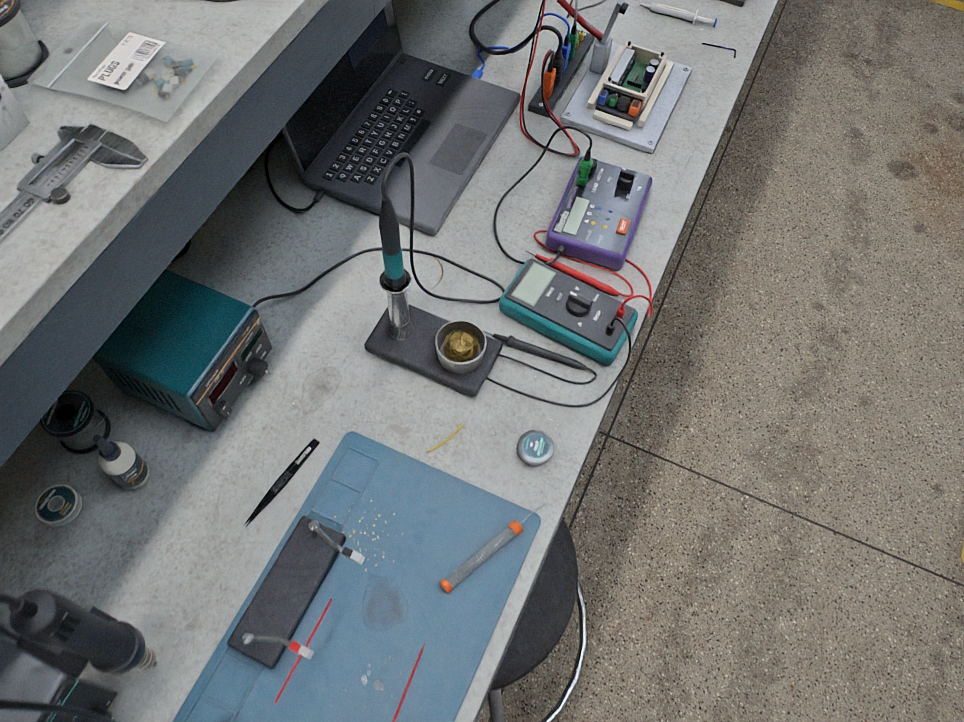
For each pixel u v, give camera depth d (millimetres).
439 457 890
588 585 1714
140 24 616
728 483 1846
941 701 1618
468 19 1277
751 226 2244
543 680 1613
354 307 988
